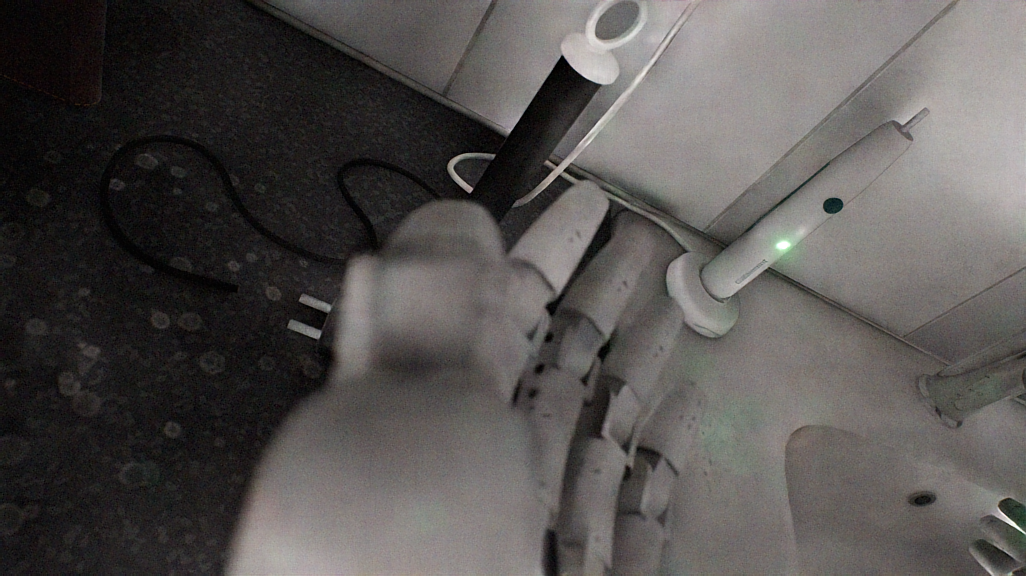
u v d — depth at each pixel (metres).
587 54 0.250
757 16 0.434
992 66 0.441
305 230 0.372
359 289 0.058
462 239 0.070
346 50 0.478
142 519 0.255
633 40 0.455
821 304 0.607
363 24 0.467
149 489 0.262
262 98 0.414
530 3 0.443
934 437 0.570
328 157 0.413
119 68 0.373
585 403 0.147
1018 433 0.653
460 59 0.480
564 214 0.147
